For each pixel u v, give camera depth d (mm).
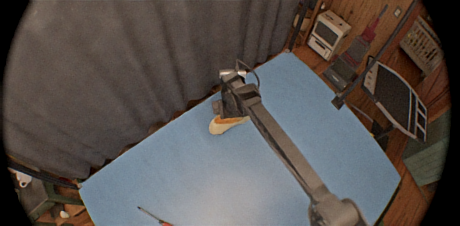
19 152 337
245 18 654
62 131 455
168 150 789
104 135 635
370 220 643
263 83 945
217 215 682
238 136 826
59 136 467
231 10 574
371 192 706
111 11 330
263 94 918
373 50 1745
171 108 818
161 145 797
